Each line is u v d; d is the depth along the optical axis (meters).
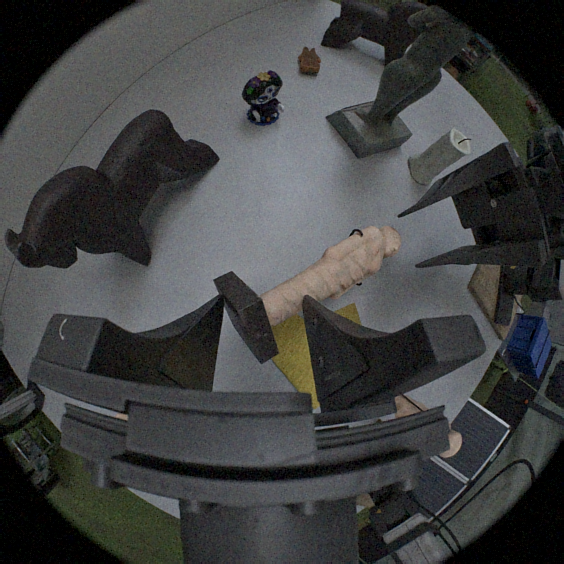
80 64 0.138
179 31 0.226
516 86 1.422
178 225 0.289
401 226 0.317
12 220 0.208
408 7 0.140
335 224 0.307
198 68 0.278
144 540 1.103
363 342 0.066
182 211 0.288
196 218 0.291
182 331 0.078
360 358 0.066
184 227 0.289
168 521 1.124
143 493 0.290
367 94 0.307
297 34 0.290
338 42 0.276
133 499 1.096
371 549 1.002
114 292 0.282
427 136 0.319
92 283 0.277
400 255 0.318
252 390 0.304
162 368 0.058
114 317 0.283
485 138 0.337
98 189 0.144
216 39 0.276
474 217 0.163
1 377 0.391
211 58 0.279
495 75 1.348
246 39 0.282
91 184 0.134
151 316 0.289
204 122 0.285
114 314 0.283
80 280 0.275
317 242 0.306
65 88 0.151
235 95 0.287
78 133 0.248
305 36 0.292
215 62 0.280
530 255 0.100
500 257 0.126
